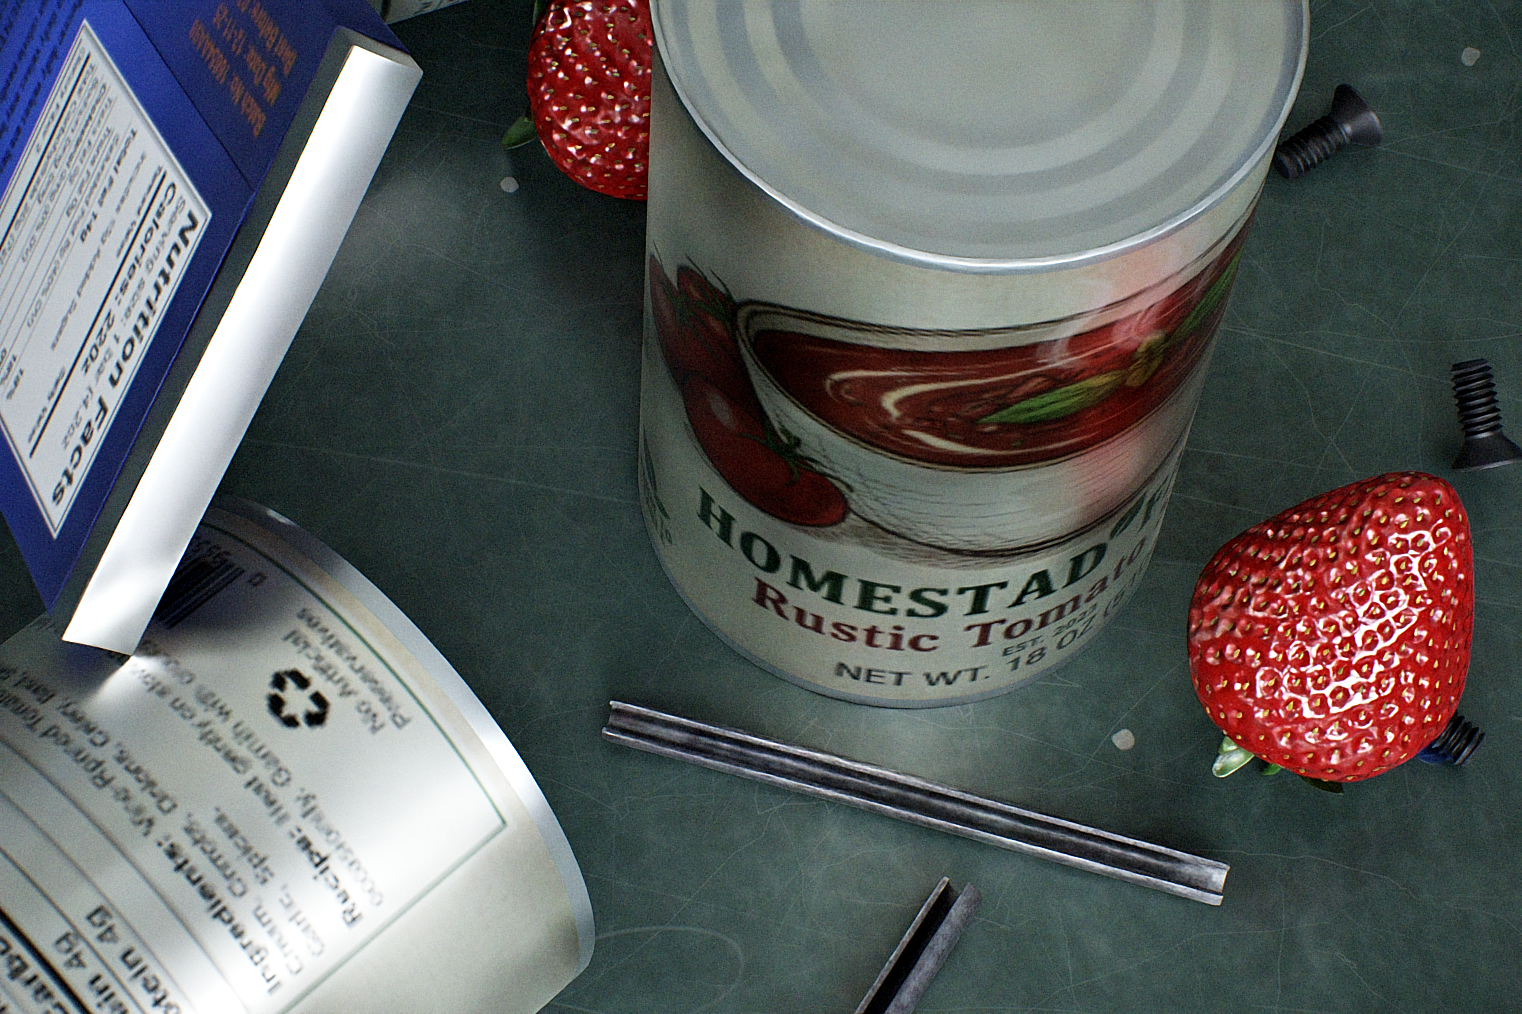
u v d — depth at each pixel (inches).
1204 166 15.82
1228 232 16.22
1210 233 15.97
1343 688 17.78
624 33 19.74
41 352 16.66
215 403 15.34
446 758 15.83
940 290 15.60
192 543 16.42
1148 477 18.02
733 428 17.44
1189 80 16.08
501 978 16.27
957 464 16.91
